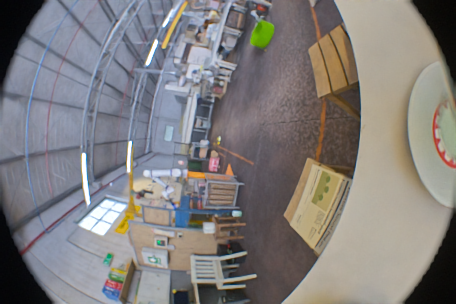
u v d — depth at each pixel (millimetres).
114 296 637
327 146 803
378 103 77
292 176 1121
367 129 92
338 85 348
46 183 1386
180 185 6671
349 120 634
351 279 55
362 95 96
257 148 1878
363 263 54
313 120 958
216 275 1164
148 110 11957
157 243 1650
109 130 5554
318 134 897
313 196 415
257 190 1687
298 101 1151
